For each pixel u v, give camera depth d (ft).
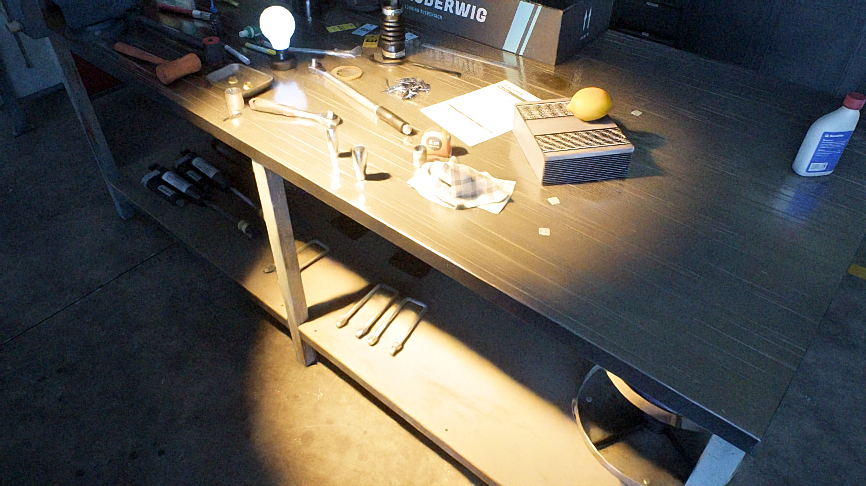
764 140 4.888
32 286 7.571
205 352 6.801
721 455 3.141
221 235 7.259
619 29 11.495
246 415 6.197
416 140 4.882
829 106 5.305
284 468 5.766
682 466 4.629
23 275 7.717
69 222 8.511
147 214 7.722
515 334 6.119
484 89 5.529
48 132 10.307
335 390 6.425
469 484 5.650
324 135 4.937
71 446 5.935
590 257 3.846
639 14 11.104
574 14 5.743
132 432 6.050
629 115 5.185
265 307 6.568
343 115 5.179
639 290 3.629
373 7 6.904
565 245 3.932
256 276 6.737
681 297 3.587
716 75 5.750
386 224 4.097
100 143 7.777
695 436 4.820
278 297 6.498
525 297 3.585
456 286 6.624
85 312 7.247
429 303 6.435
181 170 8.029
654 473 4.587
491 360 5.875
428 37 6.403
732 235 4.008
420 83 5.418
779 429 6.084
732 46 10.384
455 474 5.723
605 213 4.181
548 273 3.737
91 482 5.660
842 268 3.774
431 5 6.471
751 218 4.142
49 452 5.887
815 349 6.842
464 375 5.743
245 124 5.066
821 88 9.928
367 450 5.907
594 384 5.189
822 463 5.811
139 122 10.559
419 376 5.733
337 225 7.350
